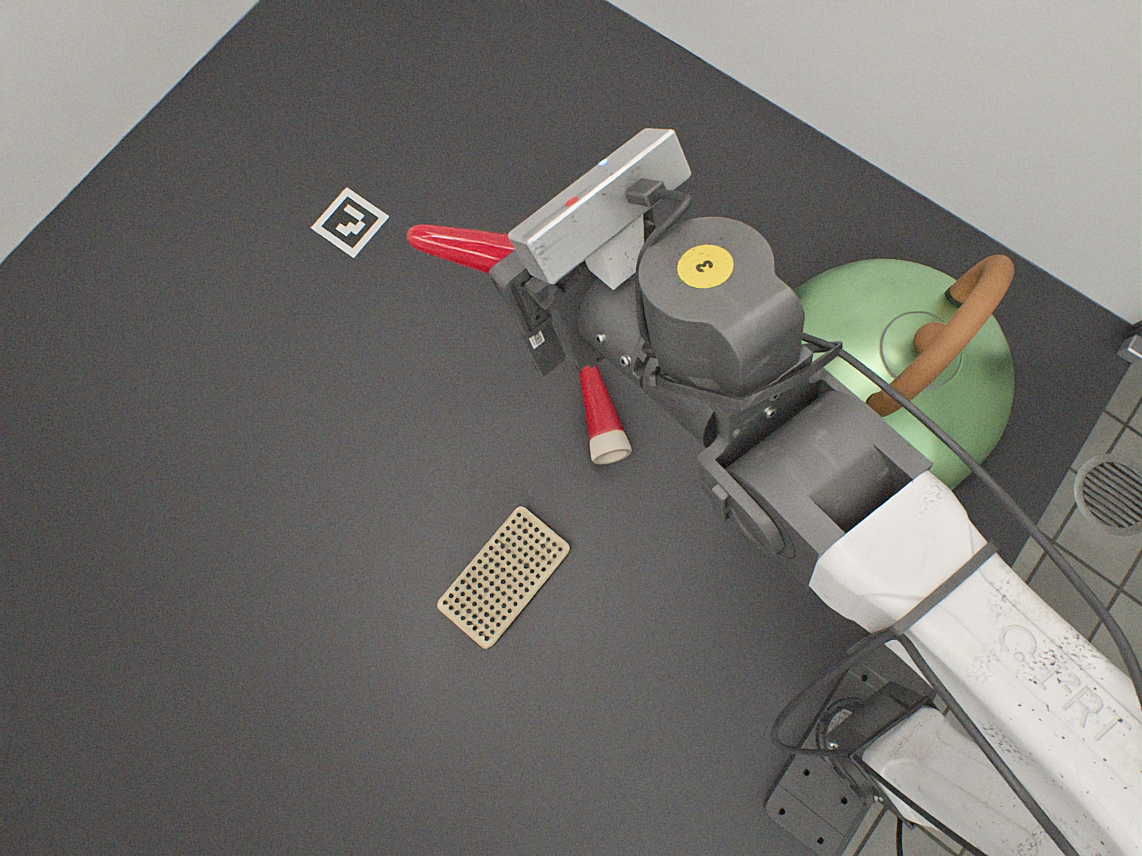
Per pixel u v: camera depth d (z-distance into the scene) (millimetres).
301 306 746
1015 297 751
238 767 649
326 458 711
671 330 305
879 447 319
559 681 666
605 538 695
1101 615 272
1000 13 568
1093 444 1501
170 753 651
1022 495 706
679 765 651
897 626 286
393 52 813
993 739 291
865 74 694
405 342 738
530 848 635
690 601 682
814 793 636
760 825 640
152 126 792
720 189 777
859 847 1332
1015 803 387
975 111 653
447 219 768
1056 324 745
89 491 703
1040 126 626
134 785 645
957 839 377
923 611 285
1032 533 297
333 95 801
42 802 642
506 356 735
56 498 702
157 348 735
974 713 291
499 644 673
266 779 647
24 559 689
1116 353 738
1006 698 269
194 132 790
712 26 763
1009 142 658
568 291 387
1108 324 745
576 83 805
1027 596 283
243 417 720
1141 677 257
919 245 764
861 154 782
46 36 661
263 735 655
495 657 671
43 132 711
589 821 640
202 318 743
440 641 674
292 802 643
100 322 741
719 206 773
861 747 502
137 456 711
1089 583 1438
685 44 809
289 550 691
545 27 821
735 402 305
